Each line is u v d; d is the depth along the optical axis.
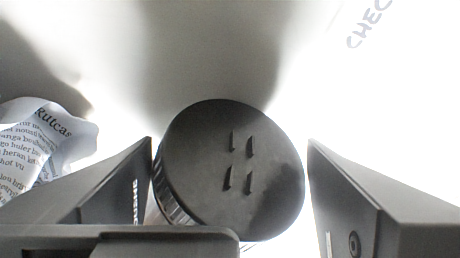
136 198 0.136
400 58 0.146
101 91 0.172
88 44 0.149
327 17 0.133
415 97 0.164
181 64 0.155
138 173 0.138
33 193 0.097
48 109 0.177
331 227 0.126
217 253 0.074
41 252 0.080
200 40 0.144
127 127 0.193
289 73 0.156
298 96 0.167
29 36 0.147
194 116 0.155
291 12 0.132
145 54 0.152
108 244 0.076
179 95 0.171
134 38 0.145
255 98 0.170
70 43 0.149
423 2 0.126
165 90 0.169
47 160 0.194
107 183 0.108
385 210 0.090
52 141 0.183
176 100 0.174
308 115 0.178
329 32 0.137
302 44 0.143
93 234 0.077
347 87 0.161
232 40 0.144
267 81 0.161
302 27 0.137
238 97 0.170
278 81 0.160
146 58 0.153
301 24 0.136
